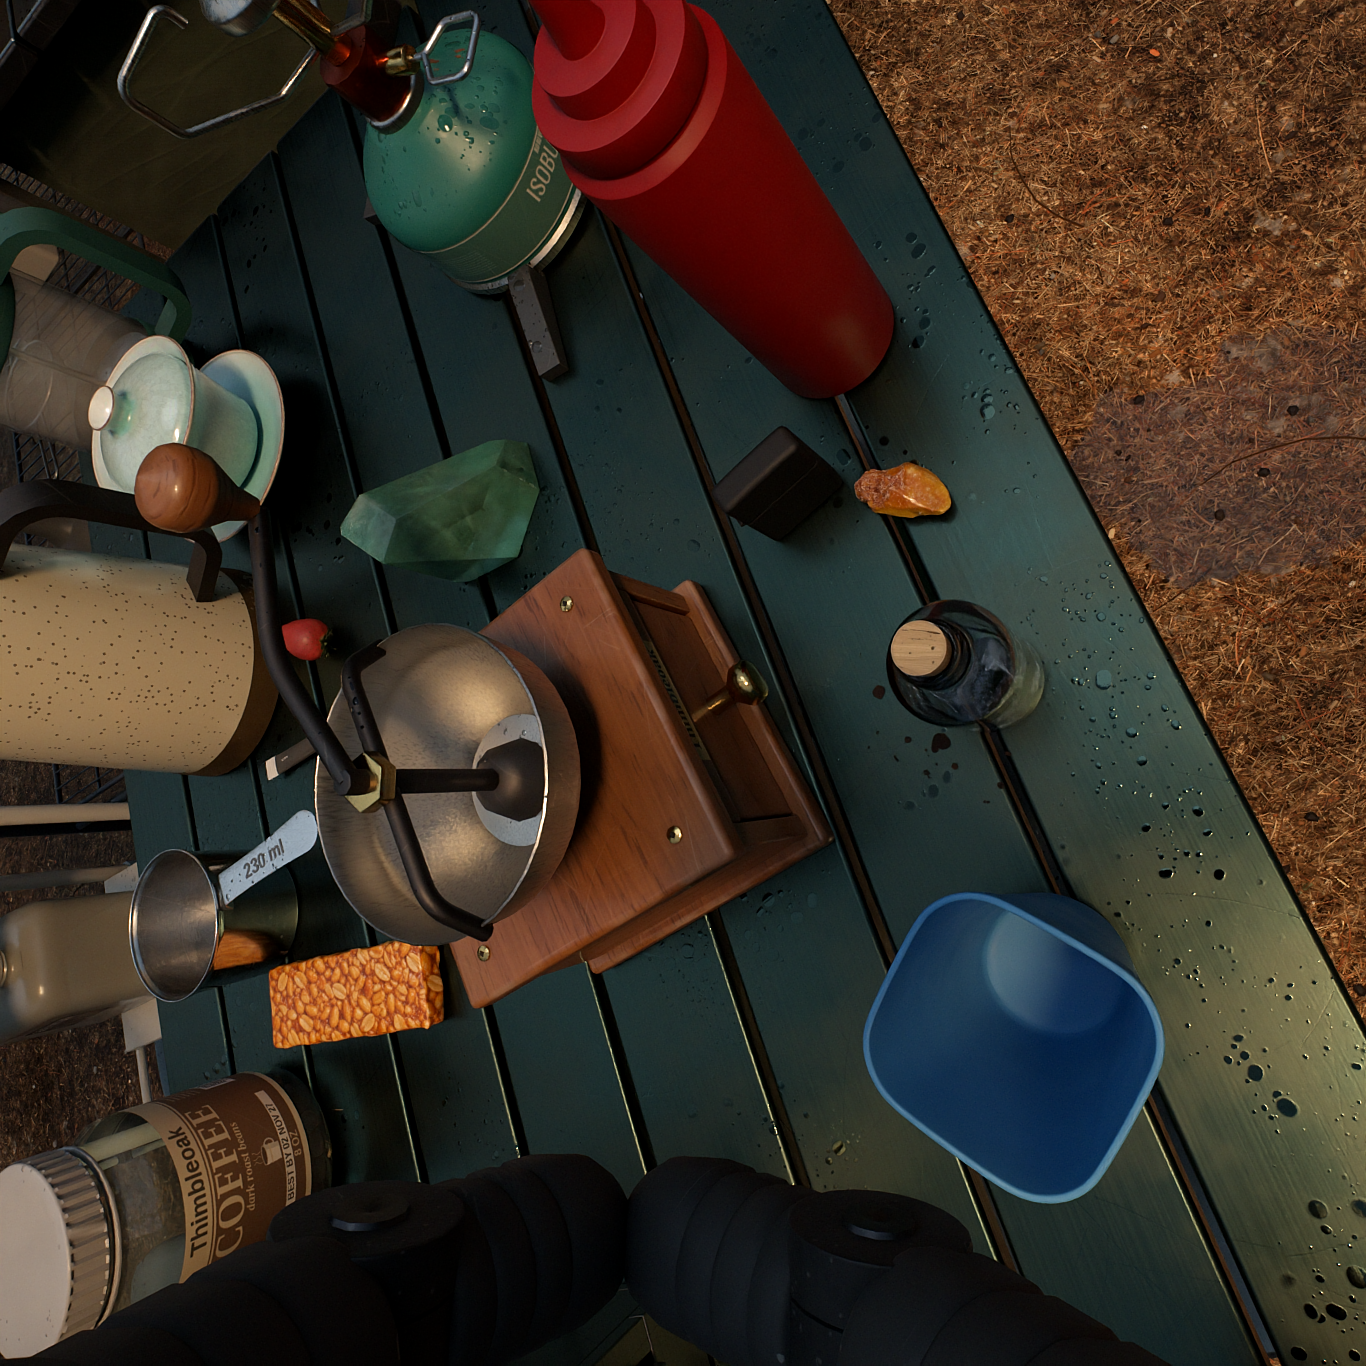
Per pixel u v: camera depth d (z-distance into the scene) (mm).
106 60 628
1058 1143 233
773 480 330
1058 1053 287
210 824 548
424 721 318
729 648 372
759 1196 85
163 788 577
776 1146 349
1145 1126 288
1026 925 309
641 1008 385
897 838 338
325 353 545
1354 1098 263
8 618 415
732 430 392
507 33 489
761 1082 355
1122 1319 286
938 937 255
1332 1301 260
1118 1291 287
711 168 237
